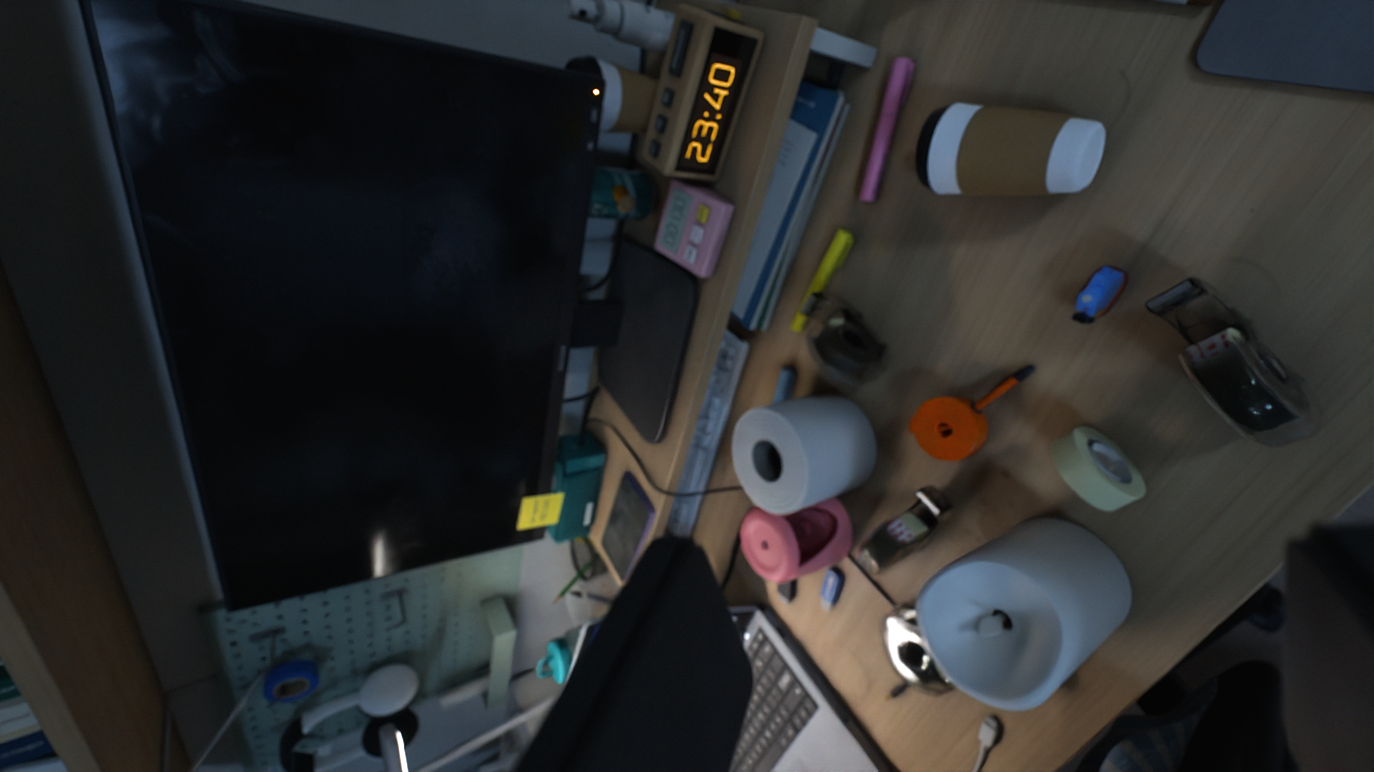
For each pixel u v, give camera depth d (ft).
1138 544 1.282
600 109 1.591
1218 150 1.104
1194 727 1.447
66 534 1.585
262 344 1.472
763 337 2.185
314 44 1.226
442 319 1.672
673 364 2.012
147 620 2.157
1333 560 0.164
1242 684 1.565
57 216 1.447
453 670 3.291
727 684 0.275
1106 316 1.282
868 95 1.704
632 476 2.429
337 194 1.385
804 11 1.858
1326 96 0.987
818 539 1.926
